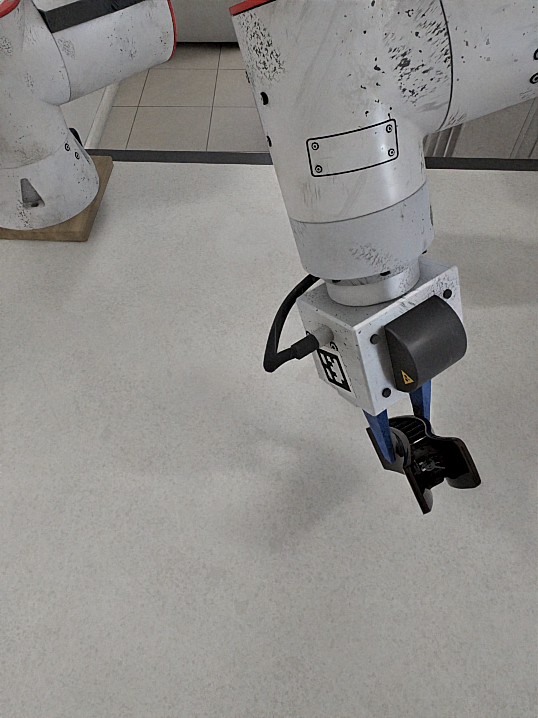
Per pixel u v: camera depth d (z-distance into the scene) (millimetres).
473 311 556
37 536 421
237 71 2444
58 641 378
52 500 438
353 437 471
